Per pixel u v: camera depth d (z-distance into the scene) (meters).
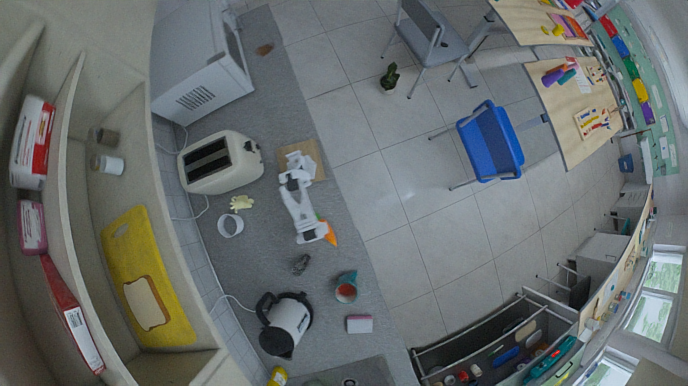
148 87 0.349
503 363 1.241
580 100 0.993
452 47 1.285
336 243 0.830
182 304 0.321
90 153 0.331
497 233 1.698
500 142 0.930
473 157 1.259
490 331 1.529
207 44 0.583
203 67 0.580
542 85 0.992
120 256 0.312
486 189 1.711
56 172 0.115
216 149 0.708
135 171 0.329
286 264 0.827
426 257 1.691
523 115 1.737
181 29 0.587
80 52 0.120
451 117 1.731
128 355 0.266
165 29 0.588
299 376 0.806
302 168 0.765
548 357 0.852
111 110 0.332
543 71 0.996
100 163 0.261
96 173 0.329
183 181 0.647
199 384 0.223
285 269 0.826
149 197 0.328
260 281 0.824
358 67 1.744
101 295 0.280
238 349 0.723
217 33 0.587
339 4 1.770
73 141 0.279
